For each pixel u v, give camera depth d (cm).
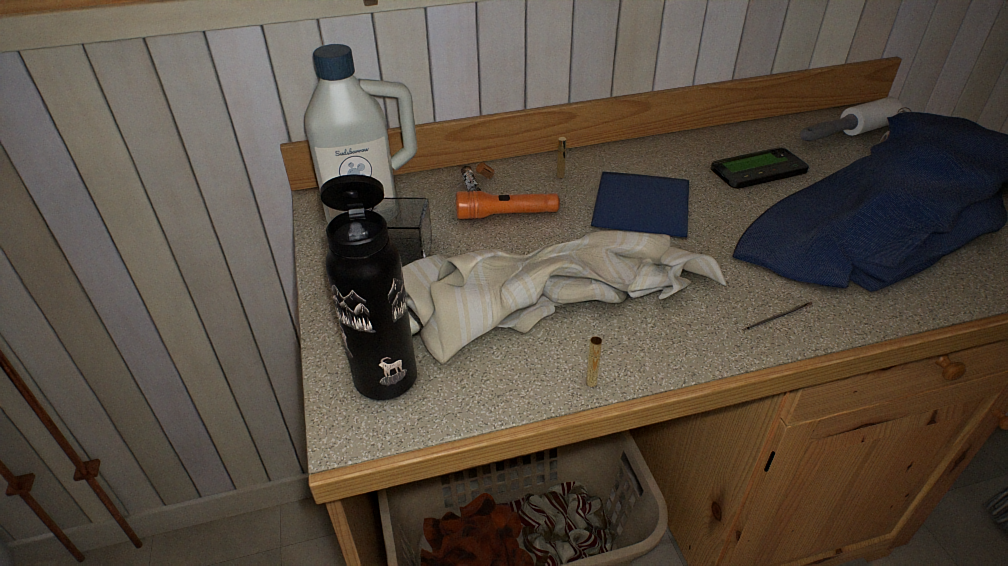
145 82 99.3
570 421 76.4
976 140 99.0
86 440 140.8
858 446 111.9
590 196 111.8
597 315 89.7
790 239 99.9
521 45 110.9
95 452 143.7
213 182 112.0
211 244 119.2
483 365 83.3
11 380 121.9
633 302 91.6
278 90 105.4
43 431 136.2
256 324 133.2
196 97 102.5
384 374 76.0
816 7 121.1
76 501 151.7
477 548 156.6
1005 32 136.3
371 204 69.2
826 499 122.2
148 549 161.8
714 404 81.4
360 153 97.7
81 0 90.6
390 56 106.4
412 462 72.9
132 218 112.2
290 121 108.8
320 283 96.0
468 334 81.9
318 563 158.2
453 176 117.5
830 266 93.1
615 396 79.1
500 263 87.3
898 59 131.3
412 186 115.3
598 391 79.7
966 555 156.6
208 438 150.0
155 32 94.0
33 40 90.7
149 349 130.2
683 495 142.0
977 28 133.7
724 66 123.8
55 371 127.7
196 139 106.6
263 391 145.3
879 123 124.2
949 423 115.5
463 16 105.4
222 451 153.8
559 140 111.6
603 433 79.1
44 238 110.4
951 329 86.4
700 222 105.5
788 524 125.0
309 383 81.6
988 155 97.9
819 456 110.8
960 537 160.0
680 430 137.2
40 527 153.9
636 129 125.4
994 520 161.5
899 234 93.1
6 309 116.8
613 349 84.9
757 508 116.7
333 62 90.0
